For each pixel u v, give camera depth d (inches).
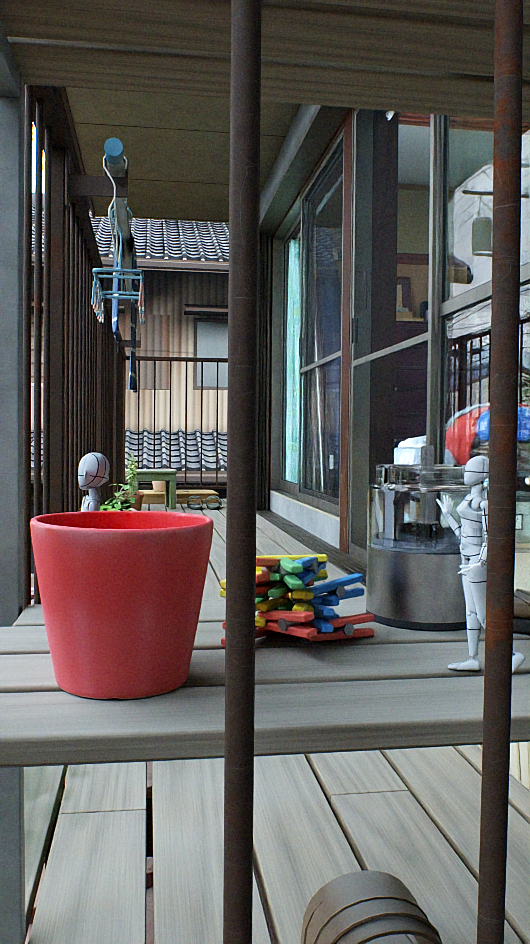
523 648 21.17
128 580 15.98
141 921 27.71
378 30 22.05
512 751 39.64
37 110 53.82
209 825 34.85
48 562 16.41
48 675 18.32
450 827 34.85
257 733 15.14
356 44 22.86
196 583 17.17
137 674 16.51
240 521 12.93
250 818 13.18
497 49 13.52
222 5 20.89
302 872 31.06
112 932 27.05
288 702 16.62
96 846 32.89
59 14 21.33
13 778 25.56
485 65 24.01
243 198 12.77
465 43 22.69
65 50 23.36
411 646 21.31
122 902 28.86
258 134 12.90
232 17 12.84
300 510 158.61
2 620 25.35
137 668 16.48
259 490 196.93
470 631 19.03
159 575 16.23
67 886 29.85
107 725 15.14
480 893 13.99
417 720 15.70
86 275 96.89
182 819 35.37
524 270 66.42
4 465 25.21
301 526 157.47
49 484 59.63
